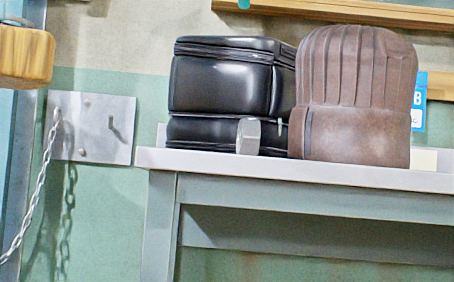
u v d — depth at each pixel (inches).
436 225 74.69
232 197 53.01
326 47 54.43
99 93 75.72
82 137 75.07
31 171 74.90
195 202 52.84
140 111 75.87
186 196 52.82
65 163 75.15
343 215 53.42
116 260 74.95
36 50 36.40
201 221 73.31
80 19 75.99
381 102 53.93
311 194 53.36
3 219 71.63
